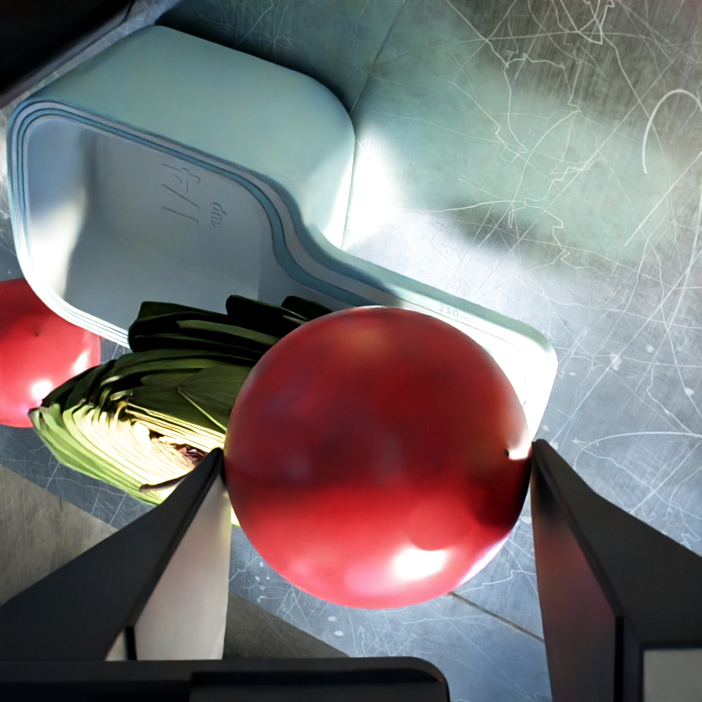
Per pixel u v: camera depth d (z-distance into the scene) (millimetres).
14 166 337
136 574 173
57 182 352
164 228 372
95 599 166
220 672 146
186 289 372
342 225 365
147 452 287
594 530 182
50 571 848
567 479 202
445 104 328
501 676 467
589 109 309
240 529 491
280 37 341
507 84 316
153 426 265
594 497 194
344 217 364
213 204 357
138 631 161
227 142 308
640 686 149
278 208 306
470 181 339
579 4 294
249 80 333
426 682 145
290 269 317
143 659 163
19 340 416
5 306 421
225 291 372
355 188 360
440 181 344
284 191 301
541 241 340
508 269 351
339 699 142
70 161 353
